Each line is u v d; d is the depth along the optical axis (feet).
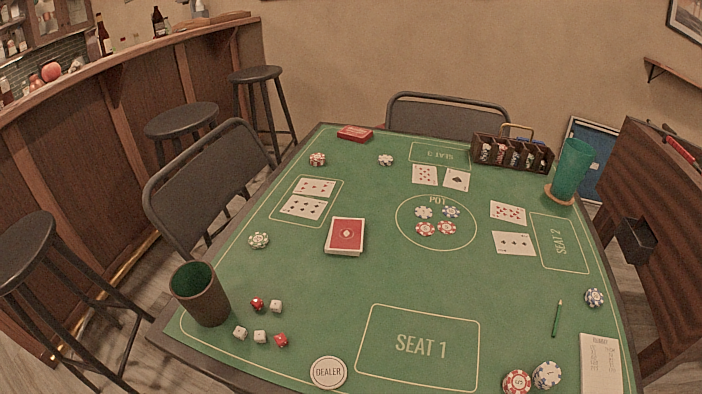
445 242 1.805
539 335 1.247
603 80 4.191
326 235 1.875
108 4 5.907
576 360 1.094
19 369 2.405
